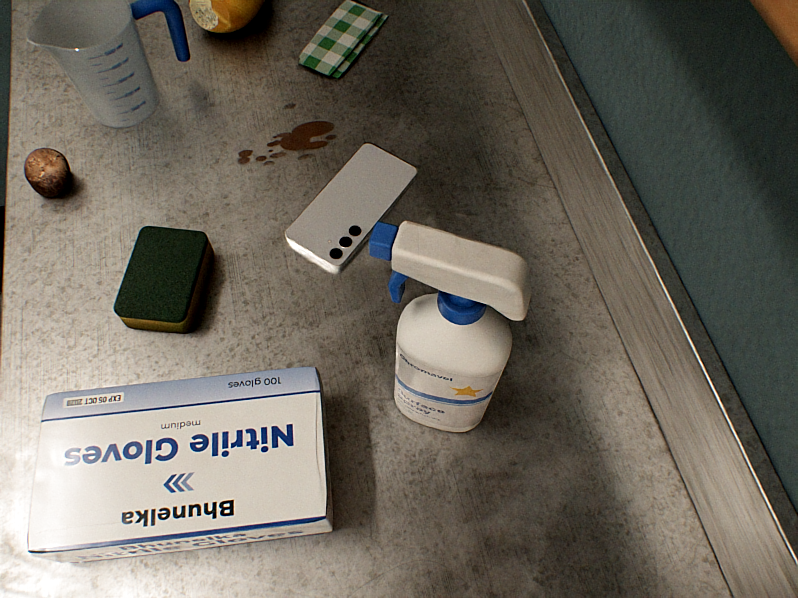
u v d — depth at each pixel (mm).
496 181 680
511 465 545
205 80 741
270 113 720
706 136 450
